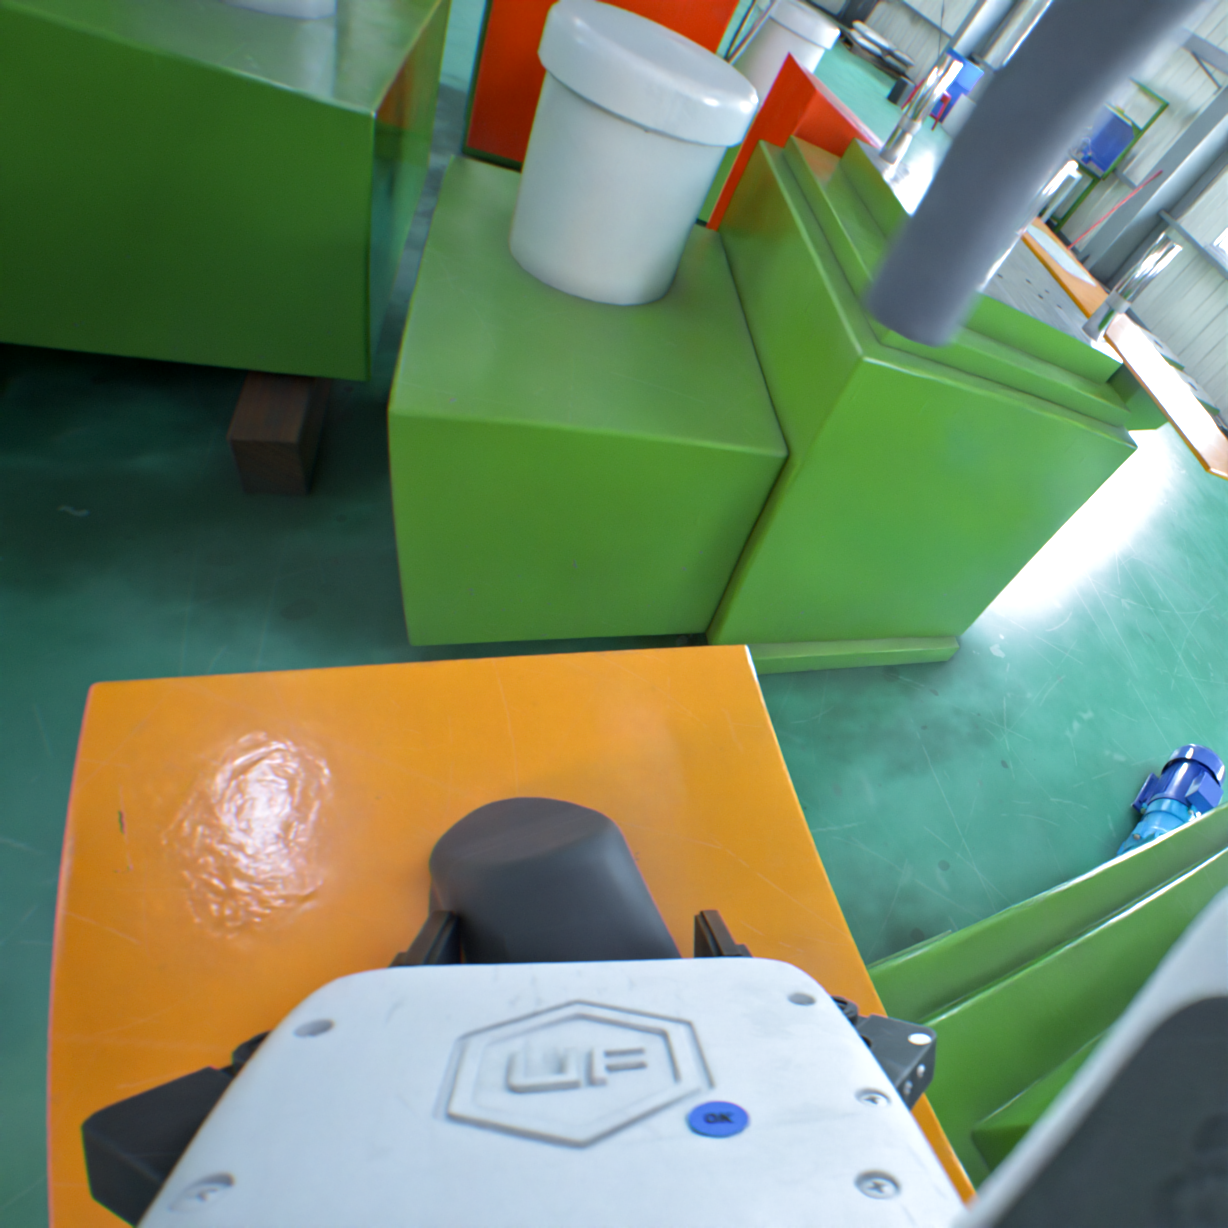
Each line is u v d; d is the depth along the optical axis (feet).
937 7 24.820
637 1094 0.232
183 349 1.612
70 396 1.551
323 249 1.739
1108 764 5.768
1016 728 5.244
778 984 0.379
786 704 3.927
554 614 2.721
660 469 2.405
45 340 1.230
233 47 1.151
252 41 1.214
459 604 2.306
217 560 1.882
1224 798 6.736
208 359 1.709
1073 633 6.574
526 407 1.884
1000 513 3.856
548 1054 0.239
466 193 2.114
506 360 1.905
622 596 2.904
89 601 1.439
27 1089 0.857
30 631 1.255
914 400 2.717
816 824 3.622
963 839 4.282
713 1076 0.259
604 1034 0.271
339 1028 0.199
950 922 3.848
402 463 1.661
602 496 2.340
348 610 2.280
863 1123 0.257
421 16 1.946
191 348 1.632
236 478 2.054
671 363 2.523
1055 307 3.395
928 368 2.652
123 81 0.947
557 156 1.853
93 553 1.493
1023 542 4.288
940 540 3.802
